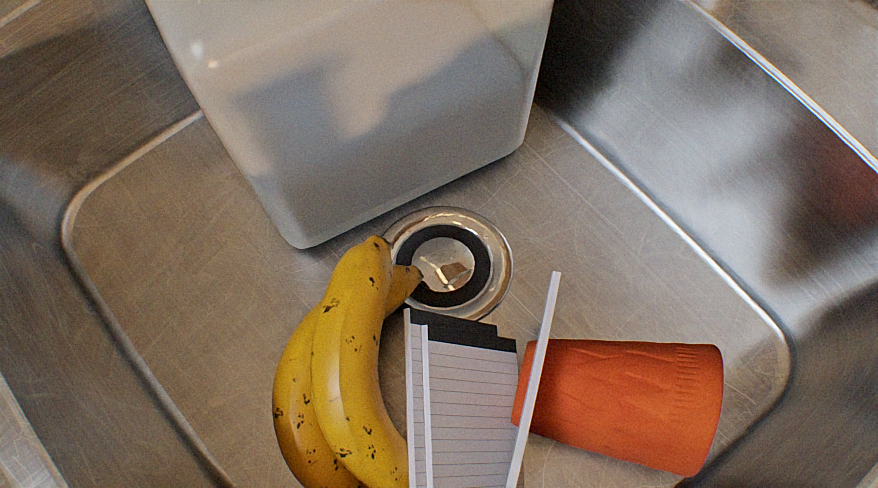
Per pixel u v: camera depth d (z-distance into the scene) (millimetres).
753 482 325
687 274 450
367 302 350
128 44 409
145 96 455
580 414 355
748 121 346
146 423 369
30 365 290
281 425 354
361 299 349
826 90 306
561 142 489
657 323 438
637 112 421
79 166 460
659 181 450
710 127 375
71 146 441
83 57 391
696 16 328
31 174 425
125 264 456
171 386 424
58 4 349
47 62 375
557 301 444
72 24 367
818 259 365
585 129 482
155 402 409
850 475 250
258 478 402
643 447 349
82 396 319
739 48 318
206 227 466
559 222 465
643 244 459
